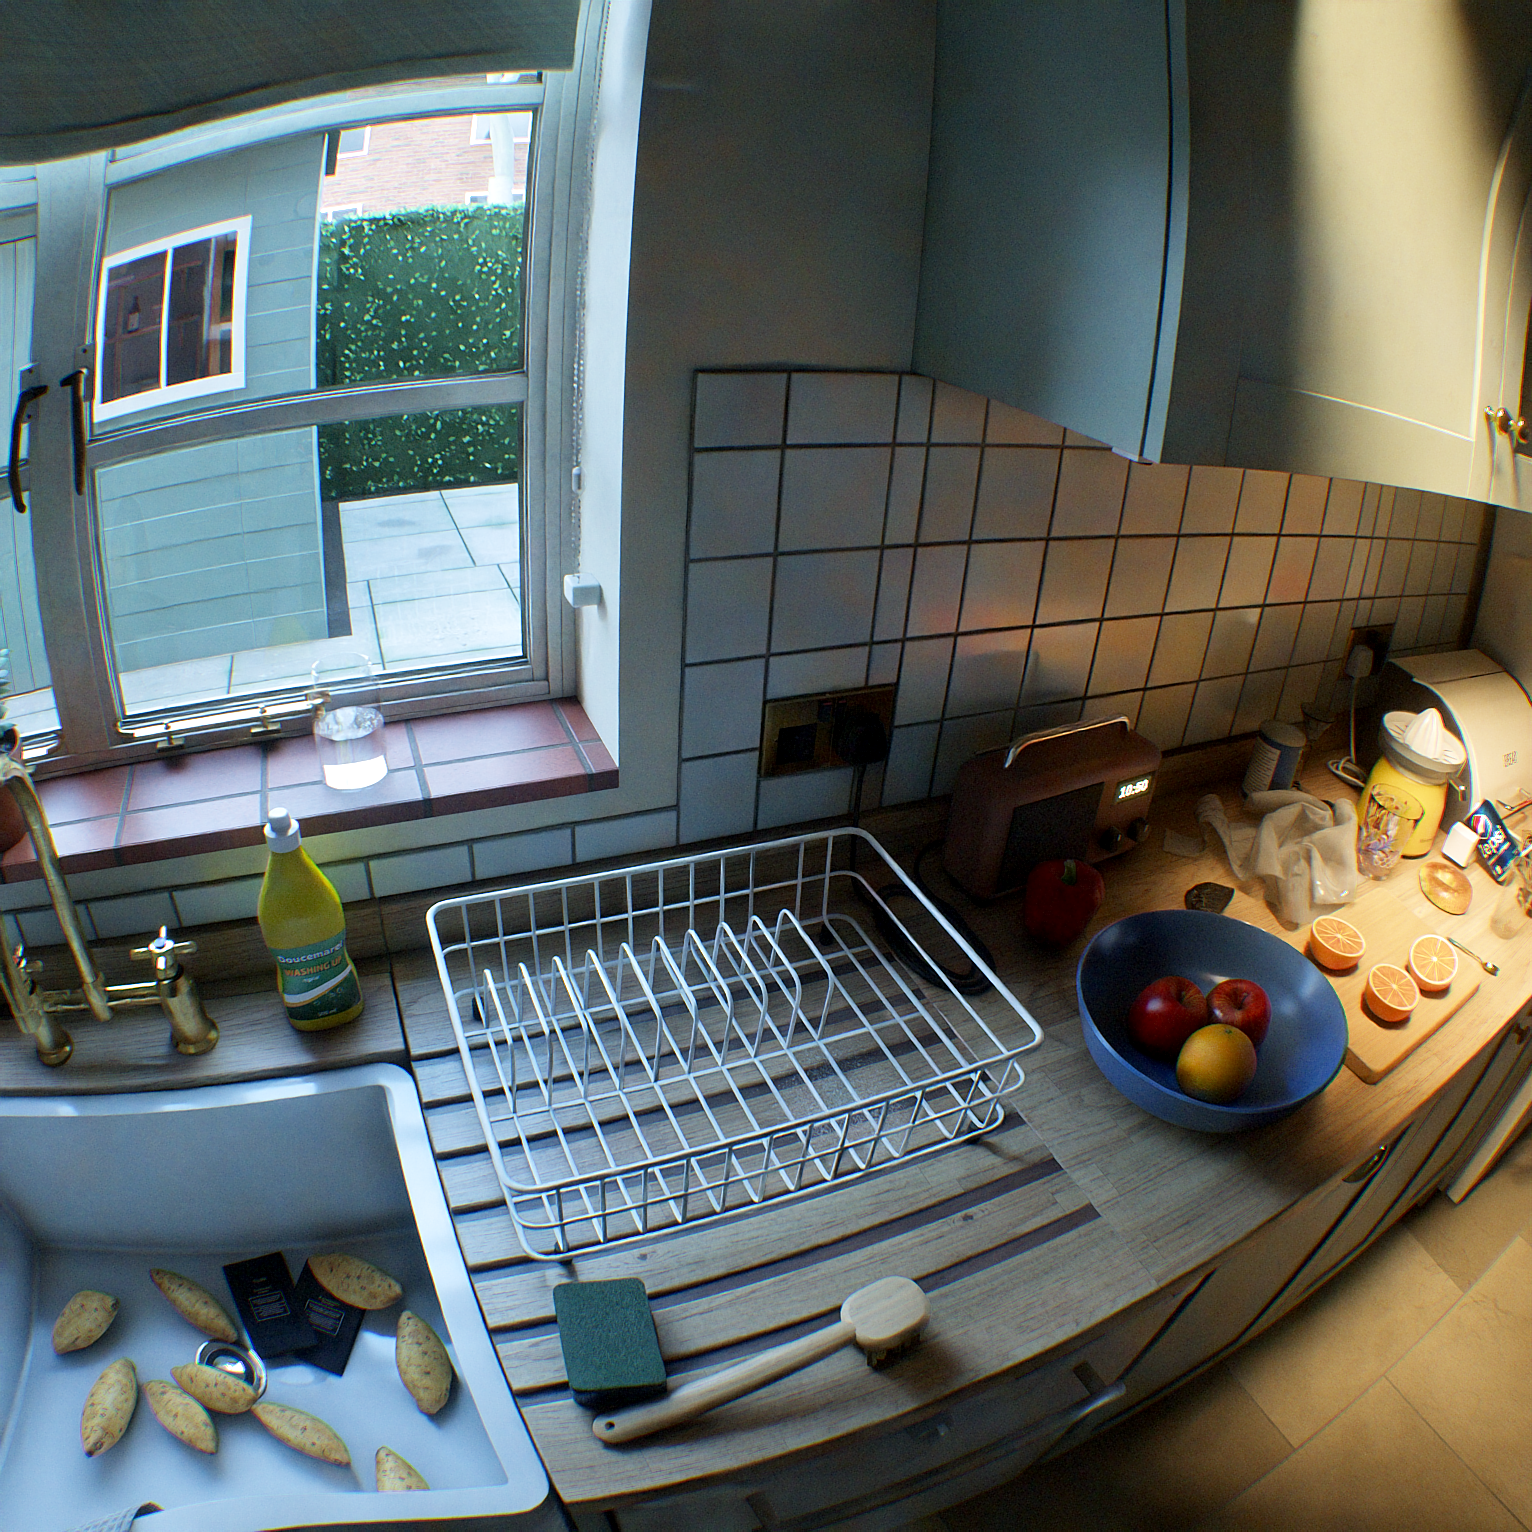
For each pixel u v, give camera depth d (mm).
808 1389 602
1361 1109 820
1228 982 886
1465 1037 891
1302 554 1241
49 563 796
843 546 963
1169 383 617
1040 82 632
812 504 928
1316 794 1356
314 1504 444
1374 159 588
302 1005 843
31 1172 712
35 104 515
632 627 929
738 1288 680
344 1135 846
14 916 778
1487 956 1016
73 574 816
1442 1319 1330
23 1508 531
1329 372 680
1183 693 1266
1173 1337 919
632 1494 513
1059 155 646
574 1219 643
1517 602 1406
